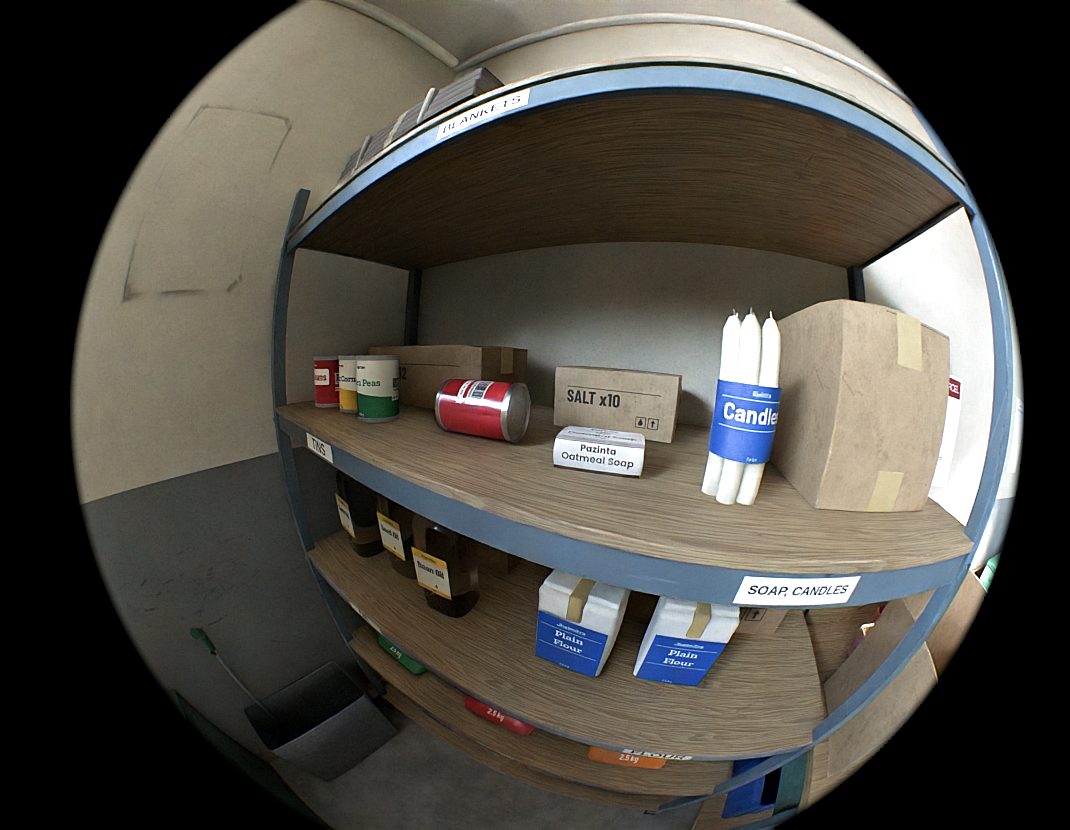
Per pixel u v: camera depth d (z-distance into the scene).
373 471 0.303
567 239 0.586
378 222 0.449
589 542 0.193
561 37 0.487
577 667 0.354
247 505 0.455
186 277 0.238
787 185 0.221
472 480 0.259
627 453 0.277
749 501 0.215
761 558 0.142
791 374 0.280
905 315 0.119
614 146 0.255
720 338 0.534
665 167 0.279
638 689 0.317
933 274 0.195
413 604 0.483
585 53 0.483
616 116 0.199
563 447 0.295
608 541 0.186
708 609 0.297
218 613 0.279
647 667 0.325
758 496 0.230
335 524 0.718
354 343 0.747
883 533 0.119
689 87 0.112
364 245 0.555
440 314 0.832
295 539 0.583
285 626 0.480
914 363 0.120
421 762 0.460
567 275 0.655
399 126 0.312
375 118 0.529
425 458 0.302
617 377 0.437
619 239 0.556
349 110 0.433
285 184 0.395
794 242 0.360
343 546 0.610
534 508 0.217
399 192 0.353
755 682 0.265
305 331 0.594
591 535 0.191
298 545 0.589
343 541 0.630
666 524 0.195
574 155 0.284
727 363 0.223
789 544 0.149
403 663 0.570
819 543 0.140
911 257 0.237
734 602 0.154
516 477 0.274
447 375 0.544
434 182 0.341
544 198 0.407
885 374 0.142
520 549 0.225
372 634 0.676
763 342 0.199
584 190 0.373
